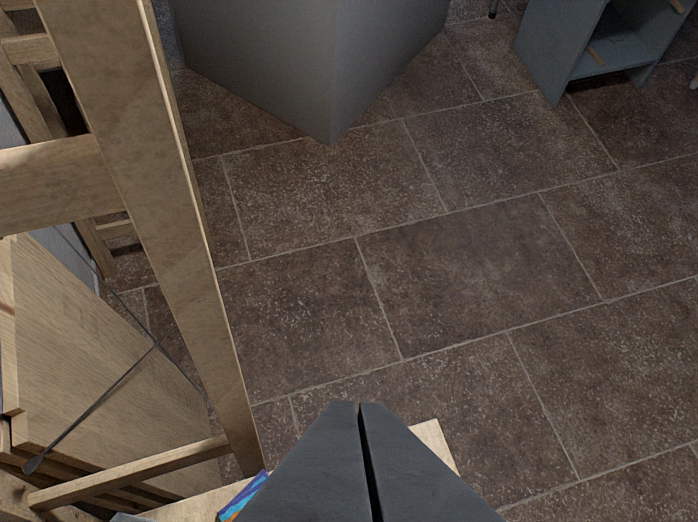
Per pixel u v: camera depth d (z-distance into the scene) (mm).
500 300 1695
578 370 1600
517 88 2143
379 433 131
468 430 1499
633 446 1504
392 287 1696
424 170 1924
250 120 1991
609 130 2061
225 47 1889
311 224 1791
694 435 1528
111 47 222
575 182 1937
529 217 1851
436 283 1711
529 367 1596
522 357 1609
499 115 2069
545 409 1541
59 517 788
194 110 1999
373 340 1609
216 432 1461
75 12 207
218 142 1934
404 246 1770
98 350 935
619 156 2002
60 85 1795
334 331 1616
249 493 584
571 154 1995
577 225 1846
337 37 1590
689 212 1897
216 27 1844
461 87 2130
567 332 1656
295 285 1682
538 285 1728
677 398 1576
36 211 303
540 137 2027
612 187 1932
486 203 1872
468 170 1935
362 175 1899
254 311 1633
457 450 1472
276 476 97
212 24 1844
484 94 2118
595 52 2040
